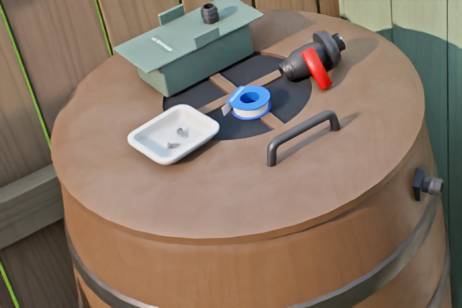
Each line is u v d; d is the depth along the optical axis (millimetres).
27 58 1466
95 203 1098
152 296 1119
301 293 1101
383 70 1239
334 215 1066
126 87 1258
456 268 1818
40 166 1569
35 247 1639
